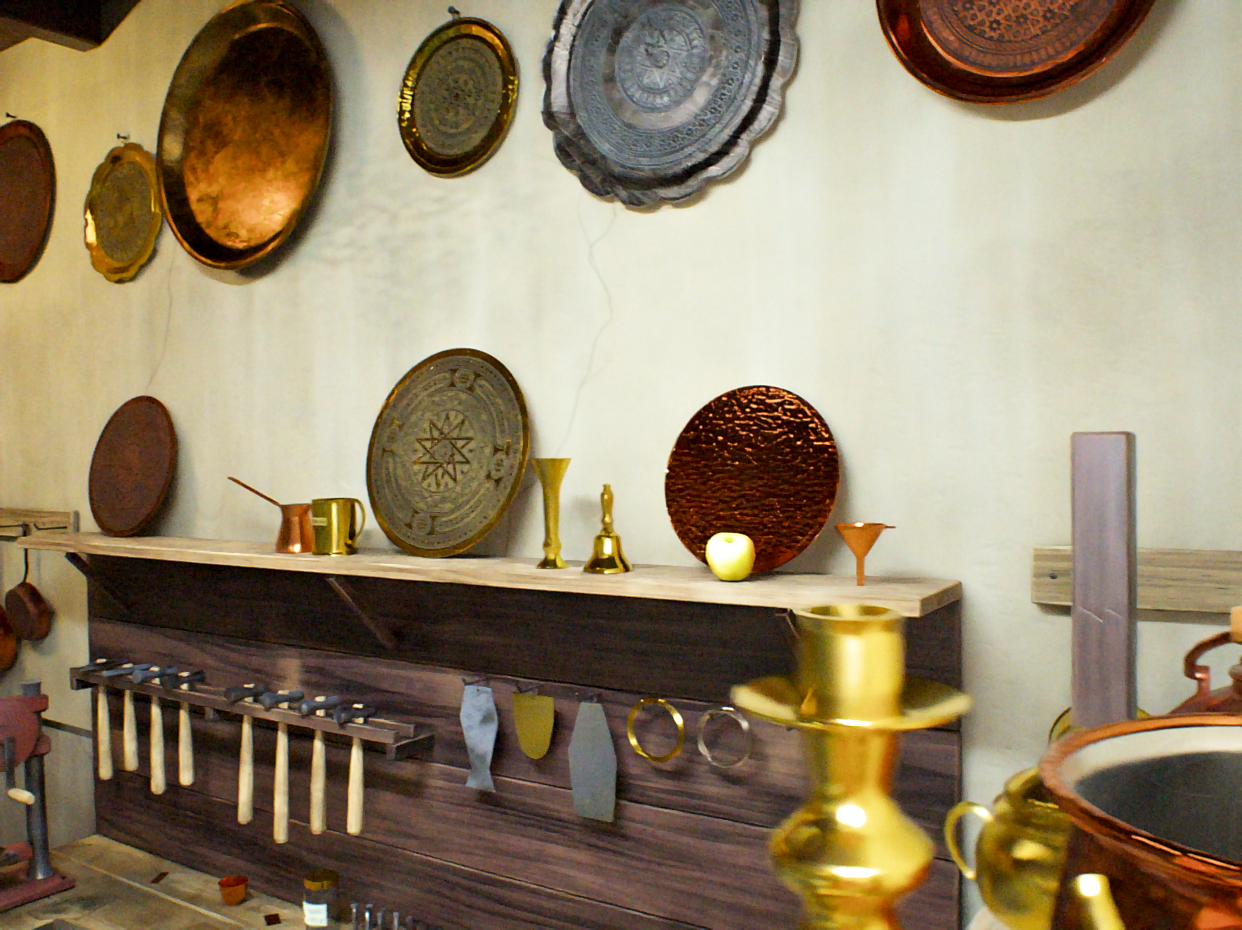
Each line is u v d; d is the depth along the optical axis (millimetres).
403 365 2099
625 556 1701
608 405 1839
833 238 1613
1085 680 822
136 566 2565
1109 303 1403
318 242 2227
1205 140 1335
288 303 2280
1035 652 1462
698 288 1740
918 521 1550
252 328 2346
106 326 2658
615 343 1829
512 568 1762
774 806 1657
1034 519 1461
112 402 2648
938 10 1512
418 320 2075
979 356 1498
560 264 1889
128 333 2606
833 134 1610
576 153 1848
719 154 1699
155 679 2398
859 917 268
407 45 2083
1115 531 809
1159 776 427
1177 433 1361
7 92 2925
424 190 2062
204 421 2444
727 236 1710
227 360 2395
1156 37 1363
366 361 2154
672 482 1730
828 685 269
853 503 1603
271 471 2318
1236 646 1326
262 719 2317
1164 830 433
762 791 1667
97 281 2679
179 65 2415
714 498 1683
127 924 2166
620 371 1825
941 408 1529
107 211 2642
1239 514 1323
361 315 2160
